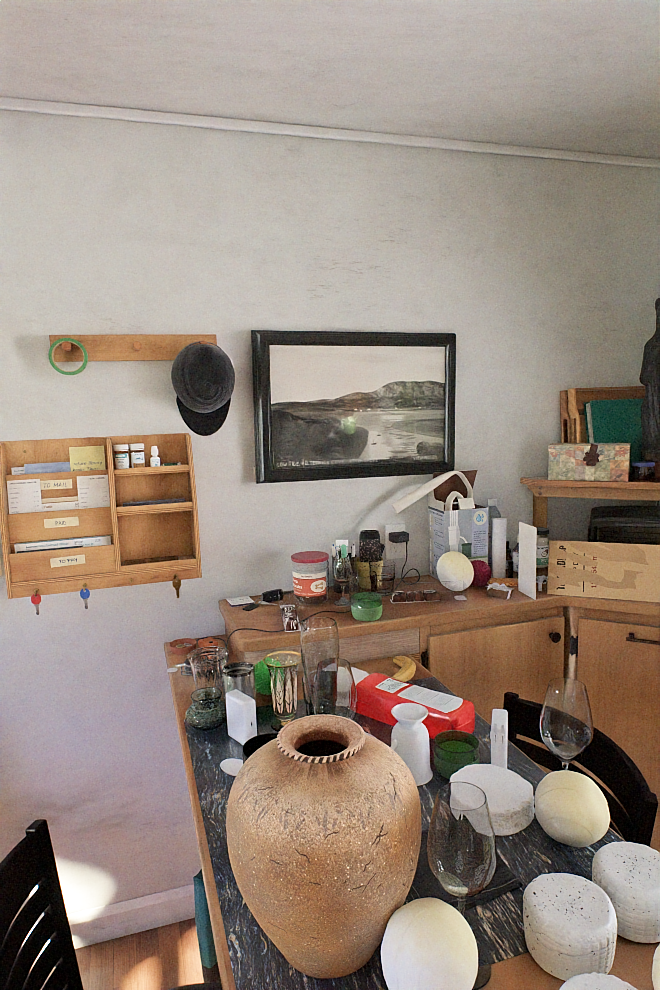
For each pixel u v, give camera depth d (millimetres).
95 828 1931
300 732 833
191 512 1840
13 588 1668
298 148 1856
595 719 1887
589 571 1881
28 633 1804
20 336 1704
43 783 1869
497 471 2186
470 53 1485
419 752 1165
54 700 1848
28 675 1818
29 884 978
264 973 795
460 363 2094
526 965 795
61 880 1920
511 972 786
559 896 814
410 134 1931
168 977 1837
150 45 1408
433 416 2036
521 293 2127
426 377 2010
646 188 2219
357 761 785
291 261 1890
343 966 768
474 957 712
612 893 830
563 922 774
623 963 793
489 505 2144
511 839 1019
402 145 1945
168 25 1336
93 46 1404
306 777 759
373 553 2003
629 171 2191
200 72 1530
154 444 1835
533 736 1366
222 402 1779
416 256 2003
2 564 1762
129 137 1721
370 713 1418
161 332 1808
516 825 1035
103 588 1735
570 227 2151
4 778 1835
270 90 1629
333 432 1945
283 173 1852
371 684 1437
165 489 1860
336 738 838
